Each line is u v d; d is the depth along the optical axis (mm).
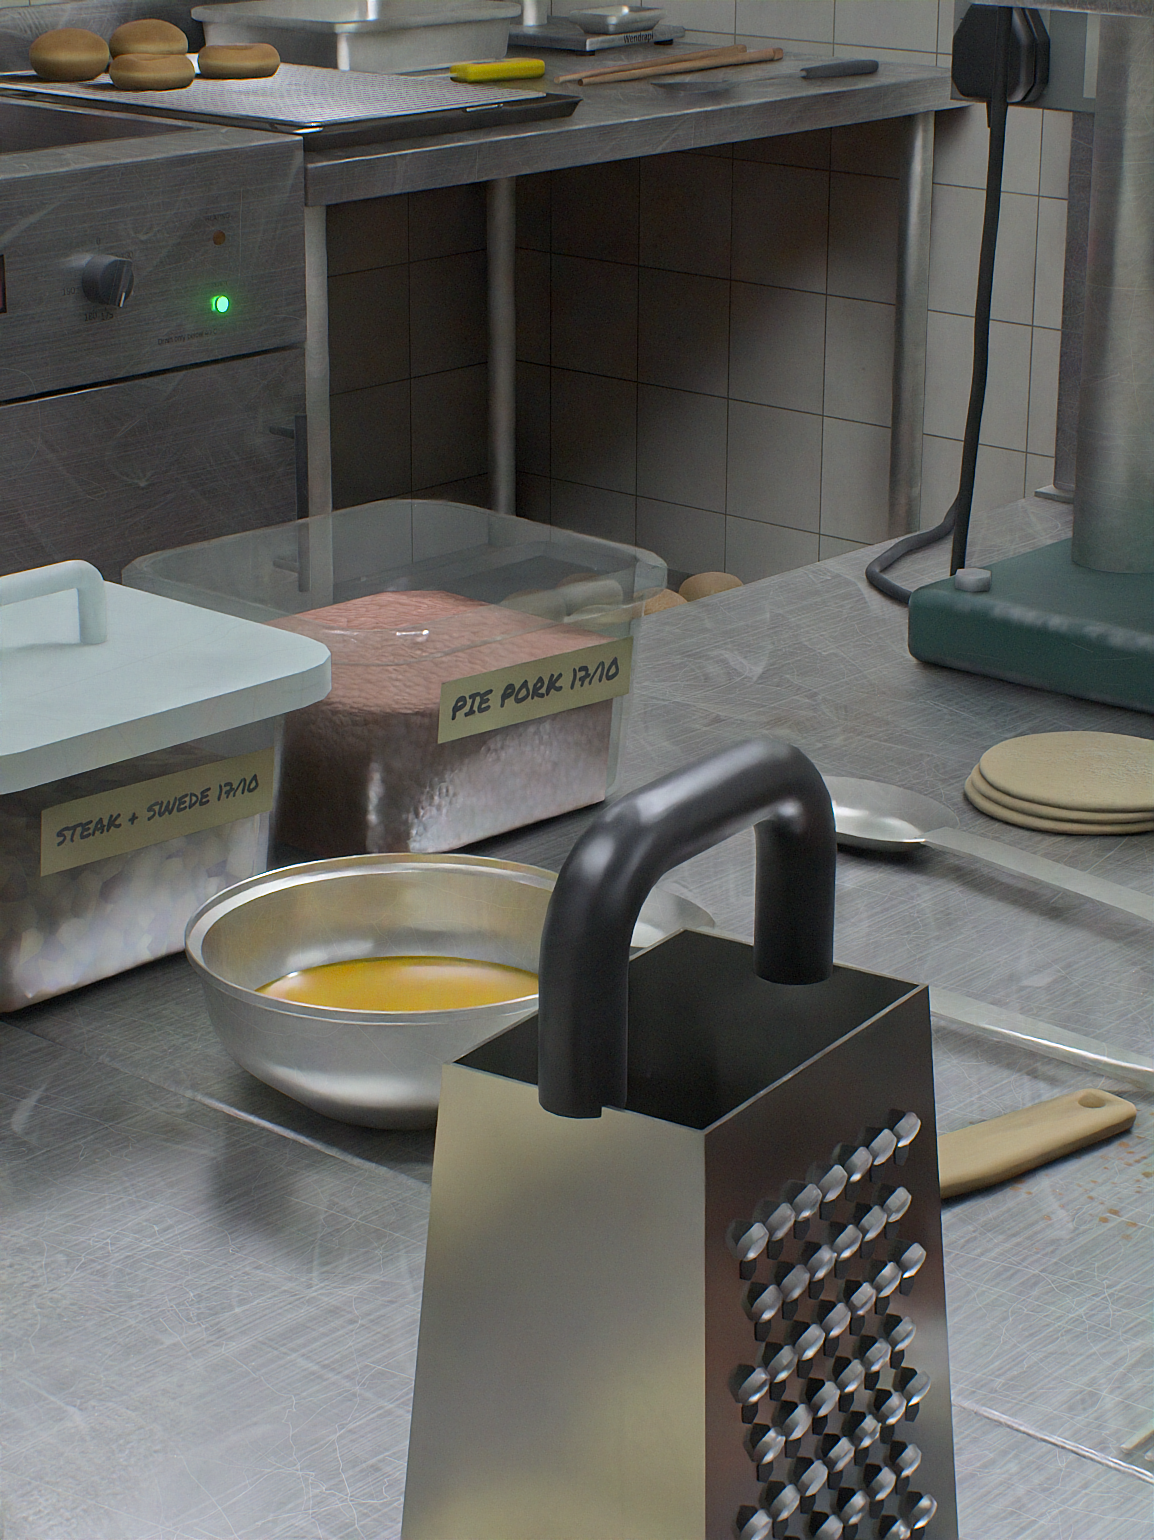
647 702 1462
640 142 3407
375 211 4216
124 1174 1000
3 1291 927
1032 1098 1057
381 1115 1011
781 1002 662
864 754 1393
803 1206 604
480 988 1085
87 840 1109
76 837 1105
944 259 3948
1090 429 1529
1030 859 1235
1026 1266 945
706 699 1467
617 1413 598
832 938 649
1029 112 3821
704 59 3811
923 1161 650
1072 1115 1025
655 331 4274
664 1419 593
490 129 3304
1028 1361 892
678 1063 681
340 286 4197
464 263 4361
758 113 3543
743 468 4230
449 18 3770
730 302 4180
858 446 4099
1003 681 1496
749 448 4216
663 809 590
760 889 645
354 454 4281
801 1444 620
